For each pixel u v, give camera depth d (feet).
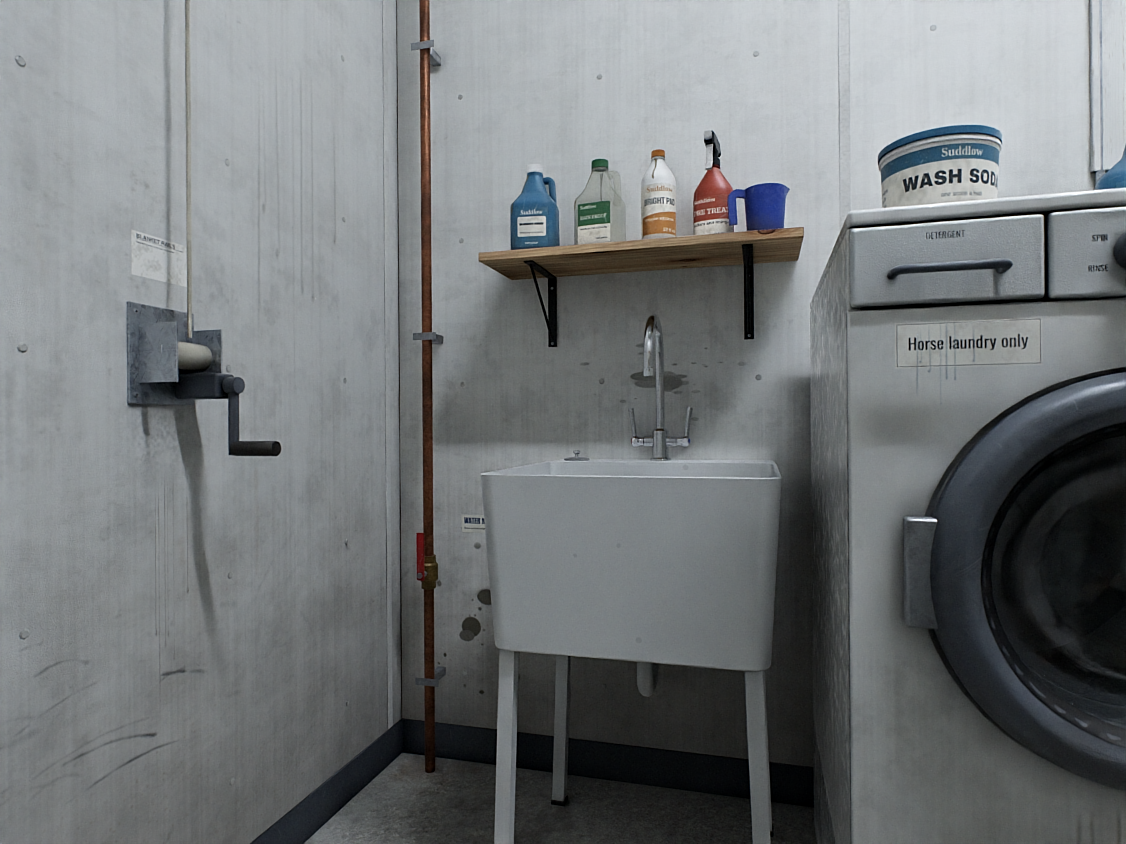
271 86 5.001
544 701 6.346
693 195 5.979
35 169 3.363
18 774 3.264
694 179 5.977
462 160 6.561
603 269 6.008
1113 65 5.098
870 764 3.086
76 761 3.541
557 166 6.308
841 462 3.396
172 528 4.130
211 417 4.430
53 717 3.428
